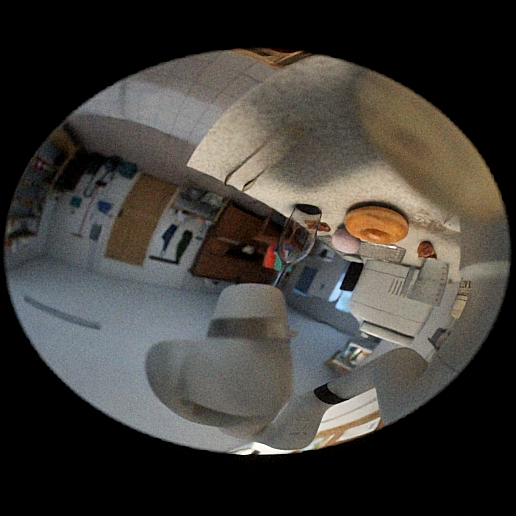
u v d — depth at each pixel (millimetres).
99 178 1139
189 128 624
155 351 61
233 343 78
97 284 1291
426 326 235
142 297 1750
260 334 86
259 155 120
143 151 953
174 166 1403
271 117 58
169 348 68
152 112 316
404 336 194
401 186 76
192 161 154
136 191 1750
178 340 85
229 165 155
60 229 835
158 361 52
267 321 98
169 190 2120
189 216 2305
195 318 1852
